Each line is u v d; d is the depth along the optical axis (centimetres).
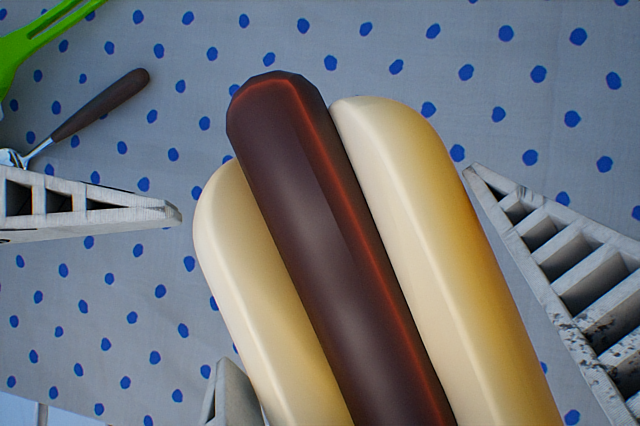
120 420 50.0
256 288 17.6
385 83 44.1
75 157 51.3
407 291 17.3
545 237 15.1
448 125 42.8
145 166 49.3
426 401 17.1
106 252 50.4
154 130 49.2
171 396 48.7
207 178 47.8
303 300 17.8
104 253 50.4
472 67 42.4
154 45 49.3
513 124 41.6
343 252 17.1
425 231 16.4
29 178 18.6
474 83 42.4
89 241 50.9
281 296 17.8
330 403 17.9
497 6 41.9
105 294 50.4
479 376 16.4
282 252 17.7
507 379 16.5
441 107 43.0
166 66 49.0
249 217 18.0
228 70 47.4
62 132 50.3
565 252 14.0
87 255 50.9
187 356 48.3
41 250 52.2
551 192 40.9
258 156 17.1
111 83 50.4
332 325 17.3
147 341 49.3
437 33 43.1
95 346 50.7
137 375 49.5
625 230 39.6
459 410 17.2
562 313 12.8
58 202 19.3
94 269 50.7
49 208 18.7
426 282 16.7
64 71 51.7
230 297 17.5
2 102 53.6
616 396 11.0
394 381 17.1
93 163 50.8
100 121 50.6
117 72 50.2
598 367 11.5
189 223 48.3
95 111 49.3
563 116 40.7
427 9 43.3
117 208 18.6
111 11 50.5
